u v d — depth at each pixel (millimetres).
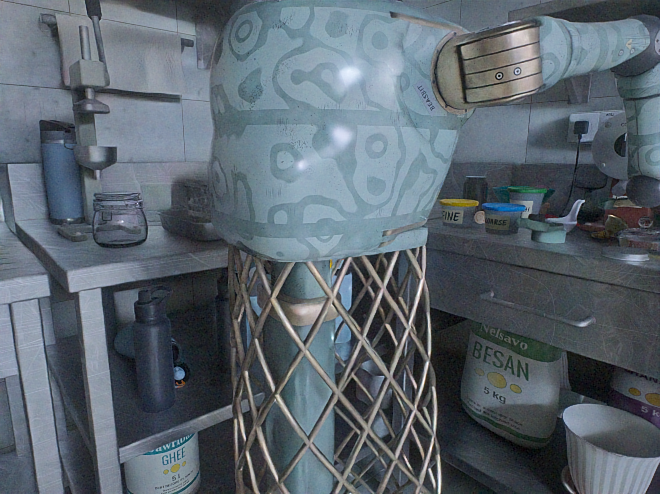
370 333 1331
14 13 1126
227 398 974
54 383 1265
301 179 466
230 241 571
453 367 1758
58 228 995
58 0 1180
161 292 1491
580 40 494
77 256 775
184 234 953
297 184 466
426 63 521
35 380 698
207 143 1512
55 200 1079
